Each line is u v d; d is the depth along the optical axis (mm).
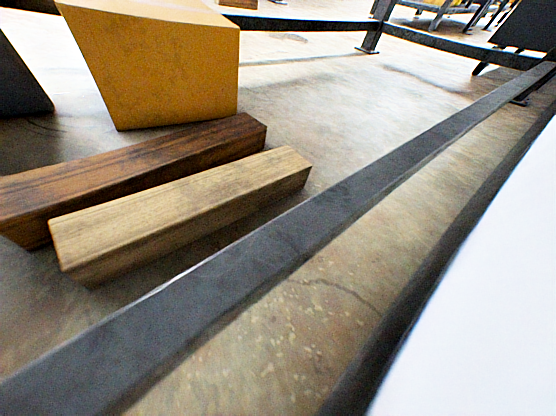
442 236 475
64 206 315
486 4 2905
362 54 1579
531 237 221
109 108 503
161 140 438
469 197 605
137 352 139
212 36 511
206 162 467
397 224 491
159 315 153
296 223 229
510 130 975
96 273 285
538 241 207
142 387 141
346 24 1333
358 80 1164
